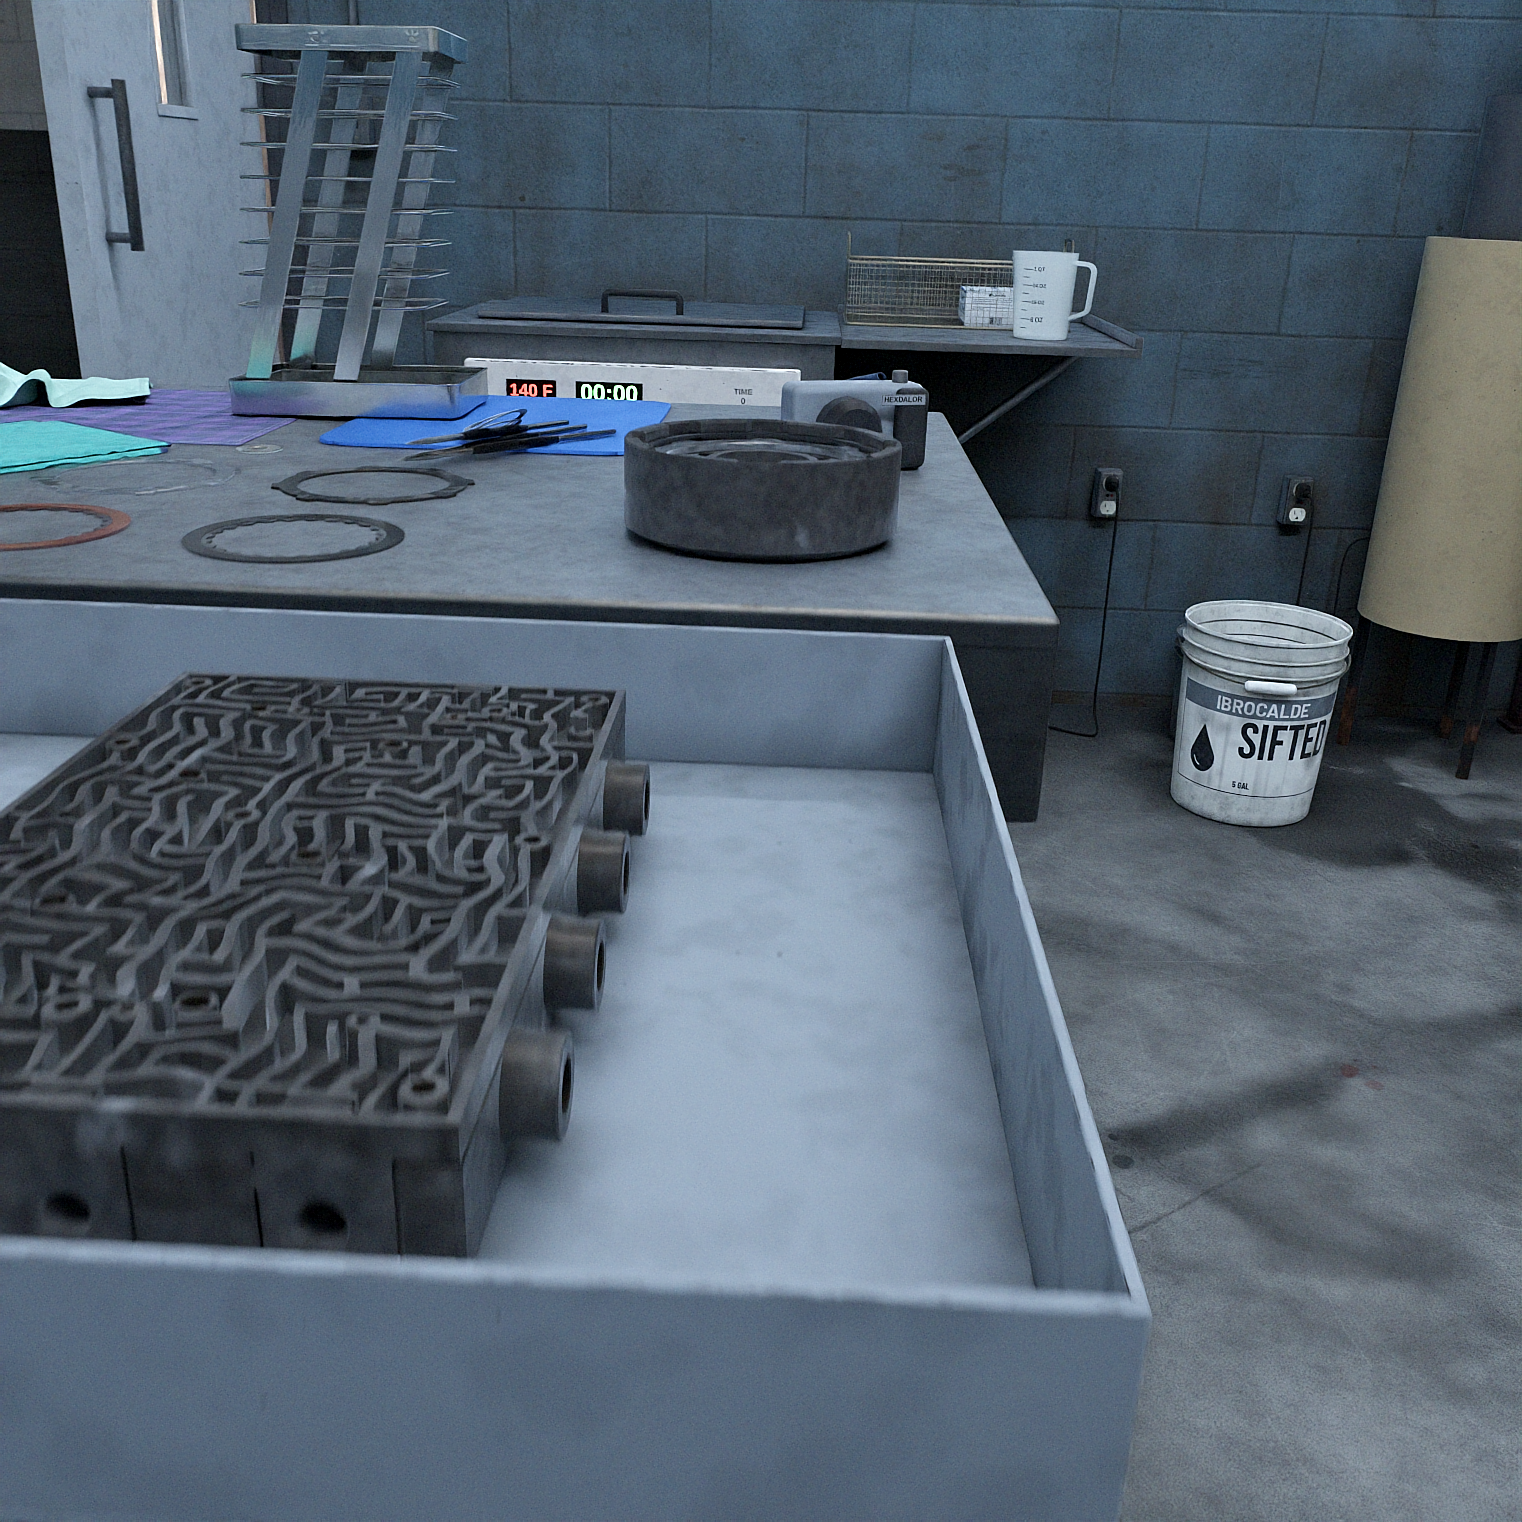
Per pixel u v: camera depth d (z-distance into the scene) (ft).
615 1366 0.960
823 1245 1.319
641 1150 1.441
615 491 3.343
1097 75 9.671
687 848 2.101
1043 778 9.806
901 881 2.022
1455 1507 4.393
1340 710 11.200
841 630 2.469
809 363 8.605
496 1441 0.988
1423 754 10.461
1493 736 10.865
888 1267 1.295
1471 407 9.176
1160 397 10.407
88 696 2.411
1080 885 8.295
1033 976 1.349
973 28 9.599
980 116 9.789
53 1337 0.970
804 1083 1.558
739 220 10.087
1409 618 9.758
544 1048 1.338
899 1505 0.995
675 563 2.724
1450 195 9.852
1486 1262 5.422
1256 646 8.705
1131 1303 0.933
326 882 1.542
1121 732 10.700
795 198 10.021
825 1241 1.325
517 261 10.242
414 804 1.760
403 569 2.621
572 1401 0.973
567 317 8.848
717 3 9.604
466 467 3.565
